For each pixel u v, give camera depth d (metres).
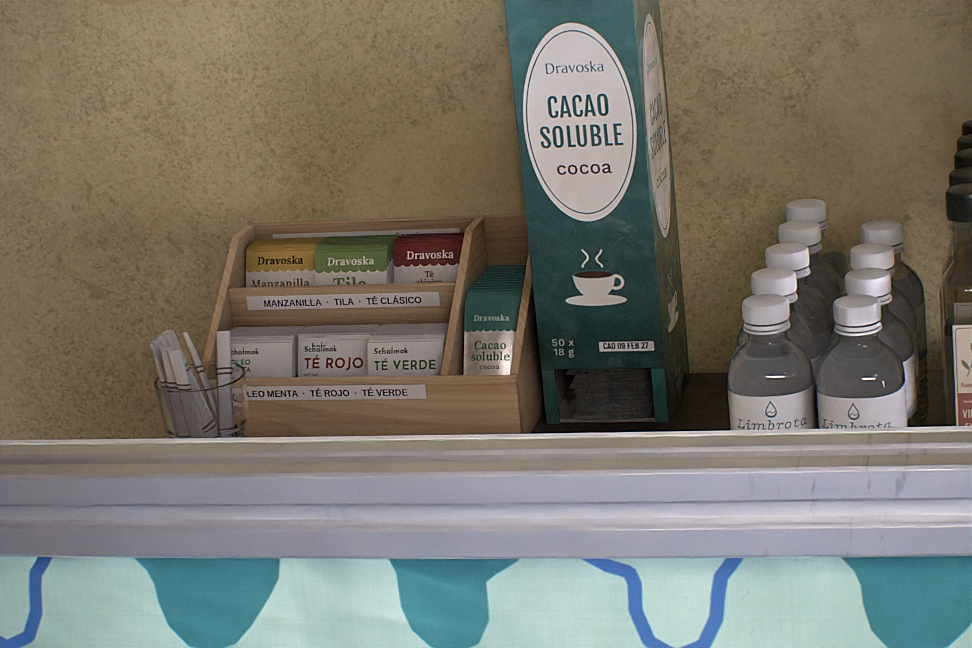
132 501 0.975
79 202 2.023
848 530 0.904
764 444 0.930
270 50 1.930
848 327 1.496
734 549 0.918
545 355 1.773
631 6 1.667
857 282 1.549
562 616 0.990
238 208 1.985
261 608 1.024
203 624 1.034
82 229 2.031
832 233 1.857
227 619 1.030
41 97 1.999
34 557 1.043
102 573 1.038
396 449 0.970
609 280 1.740
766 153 1.849
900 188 1.830
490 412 1.749
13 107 2.010
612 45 1.680
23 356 2.090
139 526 0.980
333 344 1.816
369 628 1.014
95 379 2.078
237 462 0.986
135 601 1.038
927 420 1.711
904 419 1.514
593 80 1.692
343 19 1.905
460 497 0.939
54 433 2.108
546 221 1.738
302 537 0.962
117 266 2.034
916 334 1.624
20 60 1.993
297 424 1.795
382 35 1.900
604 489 0.923
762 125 1.843
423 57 1.898
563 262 1.745
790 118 1.835
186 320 2.034
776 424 1.520
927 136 1.811
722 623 0.974
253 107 1.951
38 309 2.069
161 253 2.019
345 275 1.858
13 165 2.028
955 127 1.803
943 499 0.892
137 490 0.973
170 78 1.962
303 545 0.963
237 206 1.985
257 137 1.959
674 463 0.920
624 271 1.735
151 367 2.059
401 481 0.942
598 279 1.742
